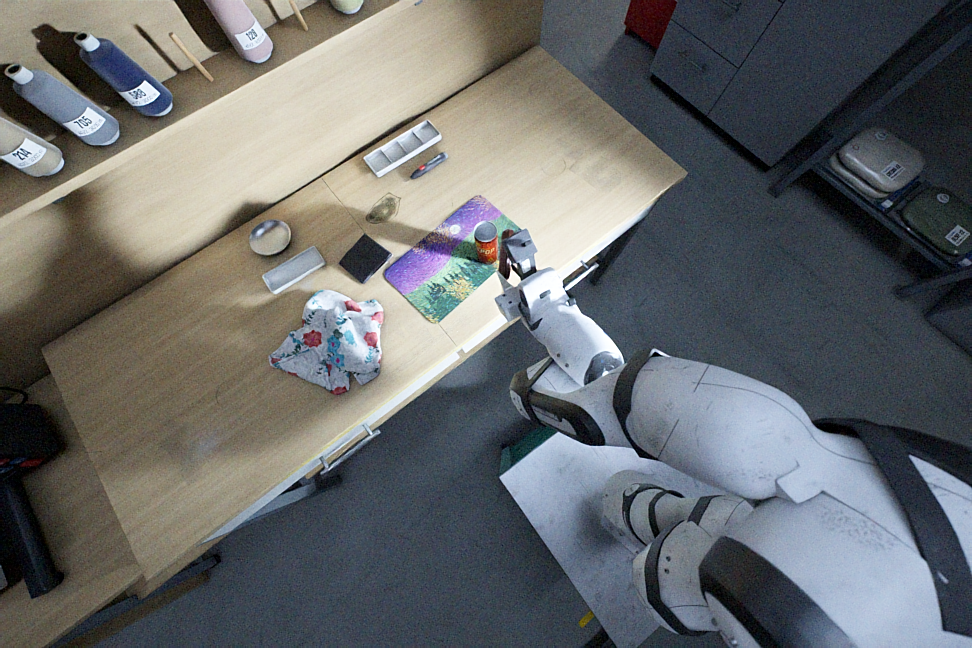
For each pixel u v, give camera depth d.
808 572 0.198
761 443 0.234
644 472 0.831
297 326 0.819
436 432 1.514
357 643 1.311
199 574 1.356
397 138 0.943
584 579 0.773
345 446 1.288
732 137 1.871
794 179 1.688
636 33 2.063
